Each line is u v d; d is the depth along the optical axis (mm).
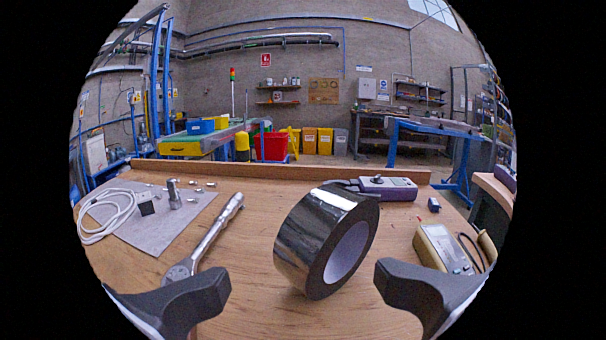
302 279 144
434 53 3089
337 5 3116
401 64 3363
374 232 216
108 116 2053
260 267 238
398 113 3505
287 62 3705
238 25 3510
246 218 353
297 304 182
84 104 1323
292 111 4033
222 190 466
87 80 1154
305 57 3626
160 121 3510
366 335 131
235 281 211
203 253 235
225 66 3866
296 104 3971
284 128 4173
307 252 145
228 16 3441
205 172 566
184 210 359
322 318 162
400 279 71
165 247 247
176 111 4026
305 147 3778
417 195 424
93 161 1502
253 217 357
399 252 250
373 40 3292
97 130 1830
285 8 3280
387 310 158
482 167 1602
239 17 3437
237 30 3555
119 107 2290
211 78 3989
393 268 82
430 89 3412
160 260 222
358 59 3490
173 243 264
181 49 3702
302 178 530
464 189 1867
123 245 226
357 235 216
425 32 2946
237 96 4065
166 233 281
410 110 3657
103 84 1722
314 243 145
